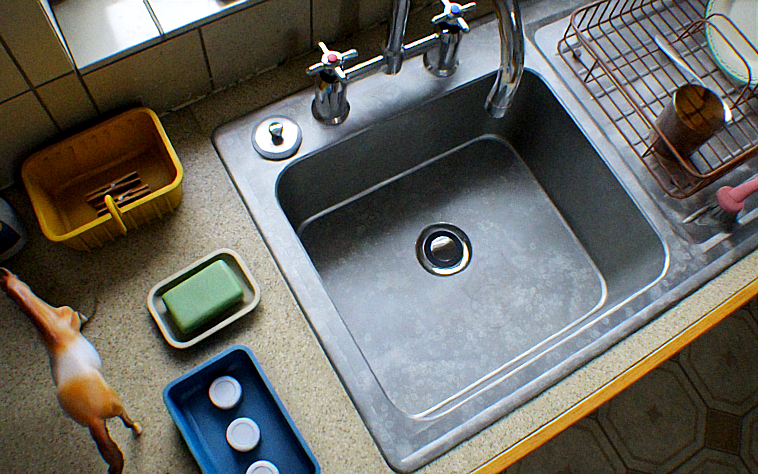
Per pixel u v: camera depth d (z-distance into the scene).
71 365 0.628
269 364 0.769
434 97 0.927
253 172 0.858
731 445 1.680
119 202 0.815
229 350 0.731
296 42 0.904
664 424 1.689
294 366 0.770
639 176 0.914
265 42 0.868
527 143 1.065
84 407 0.616
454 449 0.749
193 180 0.850
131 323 0.772
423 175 1.072
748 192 0.873
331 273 0.996
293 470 0.722
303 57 0.937
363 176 1.009
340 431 0.746
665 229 0.878
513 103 1.032
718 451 1.671
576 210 1.023
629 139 0.936
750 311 1.834
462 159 1.090
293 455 0.728
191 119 0.884
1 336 0.751
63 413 0.725
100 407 0.622
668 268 0.856
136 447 0.719
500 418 0.766
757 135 0.963
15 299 0.621
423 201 1.055
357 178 1.004
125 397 0.739
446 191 1.065
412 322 0.978
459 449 0.749
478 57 0.960
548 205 1.071
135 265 0.800
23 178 0.751
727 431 1.693
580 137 0.939
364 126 0.898
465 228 1.043
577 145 0.953
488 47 0.969
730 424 1.702
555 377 0.786
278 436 0.734
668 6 1.044
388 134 0.941
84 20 0.752
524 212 1.062
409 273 1.007
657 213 0.886
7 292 0.620
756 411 1.721
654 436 1.675
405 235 1.030
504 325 0.988
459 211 1.053
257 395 0.750
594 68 0.978
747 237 0.885
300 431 0.743
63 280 0.784
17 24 0.622
